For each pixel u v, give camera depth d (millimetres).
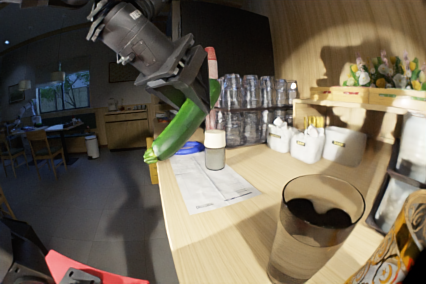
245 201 276
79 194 1430
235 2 1436
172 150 214
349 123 628
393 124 342
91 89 3088
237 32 927
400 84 226
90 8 2042
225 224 220
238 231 200
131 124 3067
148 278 613
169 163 487
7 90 2127
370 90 305
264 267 126
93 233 911
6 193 876
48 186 1420
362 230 110
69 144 2693
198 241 187
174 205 277
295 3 822
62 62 2717
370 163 282
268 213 230
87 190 1548
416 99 129
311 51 828
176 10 796
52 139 2517
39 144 2416
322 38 712
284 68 1115
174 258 155
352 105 368
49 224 815
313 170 347
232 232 200
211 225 220
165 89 256
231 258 151
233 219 230
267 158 476
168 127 226
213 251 166
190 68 194
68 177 1781
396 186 82
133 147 3200
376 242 71
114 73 3198
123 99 3348
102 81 3146
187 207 270
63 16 1887
